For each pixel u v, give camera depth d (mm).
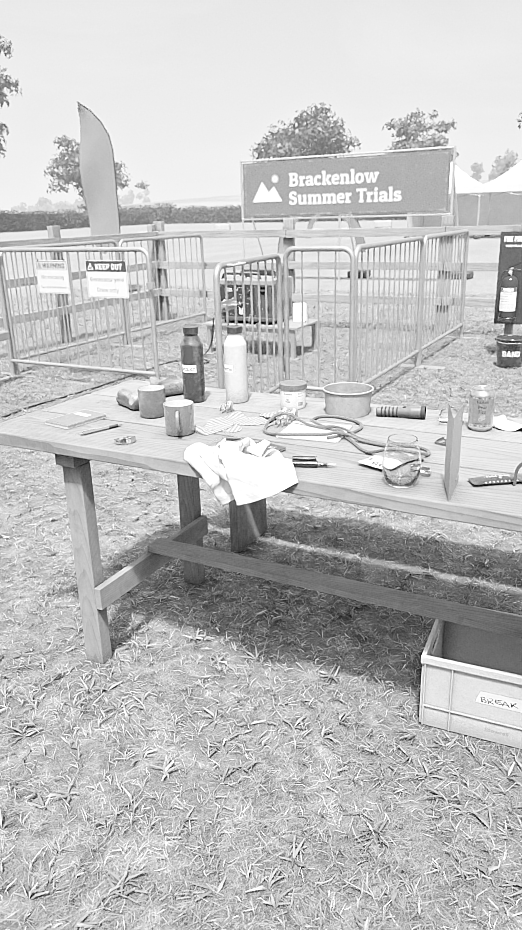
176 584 2673
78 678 2144
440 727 1886
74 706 2014
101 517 3292
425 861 1509
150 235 8956
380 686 2067
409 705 1984
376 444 1807
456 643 2102
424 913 1398
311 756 1809
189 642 2308
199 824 1617
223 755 1821
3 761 1823
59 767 1798
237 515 2847
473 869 1487
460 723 1857
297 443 1851
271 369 6298
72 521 2072
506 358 6026
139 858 1536
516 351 5984
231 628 2379
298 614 2450
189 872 1500
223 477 1659
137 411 2202
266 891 1453
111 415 2166
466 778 1725
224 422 2025
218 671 2157
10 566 2851
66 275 5686
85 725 1944
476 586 2596
